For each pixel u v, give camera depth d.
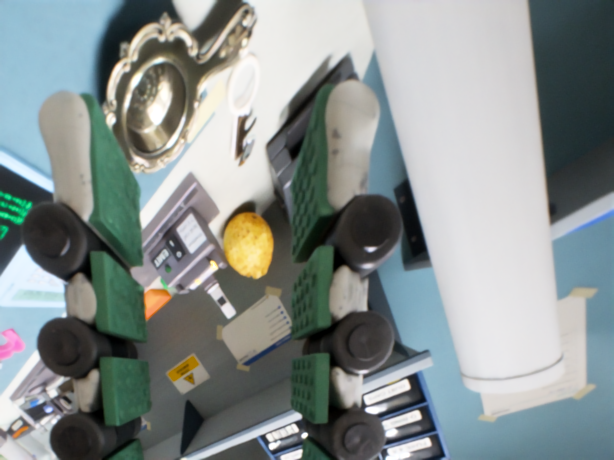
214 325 0.669
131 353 0.068
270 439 0.548
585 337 0.522
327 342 0.052
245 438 0.547
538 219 0.131
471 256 0.148
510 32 0.104
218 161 0.272
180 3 0.132
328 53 0.233
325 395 0.052
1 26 0.102
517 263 0.140
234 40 0.151
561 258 0.469
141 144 0.180
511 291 0.147
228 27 0.142
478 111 0.116
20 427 0.790
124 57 0.124
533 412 0.625
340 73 0.233
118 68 0.127
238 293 0.611
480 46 0.107
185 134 0.190
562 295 0.496
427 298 0.553
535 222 0.131
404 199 0.475
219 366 0.733
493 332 0.164
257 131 0.269
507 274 0.144
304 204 0.052
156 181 0.239
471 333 0.174
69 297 0.050
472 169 0.127
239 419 0.644
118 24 0.124
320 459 0.061
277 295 0.590
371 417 0.052
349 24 0.218
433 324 0.576
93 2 0.112
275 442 0.609
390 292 0.563
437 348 0.600
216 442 0.574
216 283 0.385
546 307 0.148
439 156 0.132
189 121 0.183
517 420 0.644
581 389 0.573
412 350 0.415
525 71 0.109
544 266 0.140
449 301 0.175
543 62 0.367
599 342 0.521
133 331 0.060
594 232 0.442
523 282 0.143
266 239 0.425
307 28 0.195
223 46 0.150
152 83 0.158
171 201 0.273
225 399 0.792
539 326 0.152
